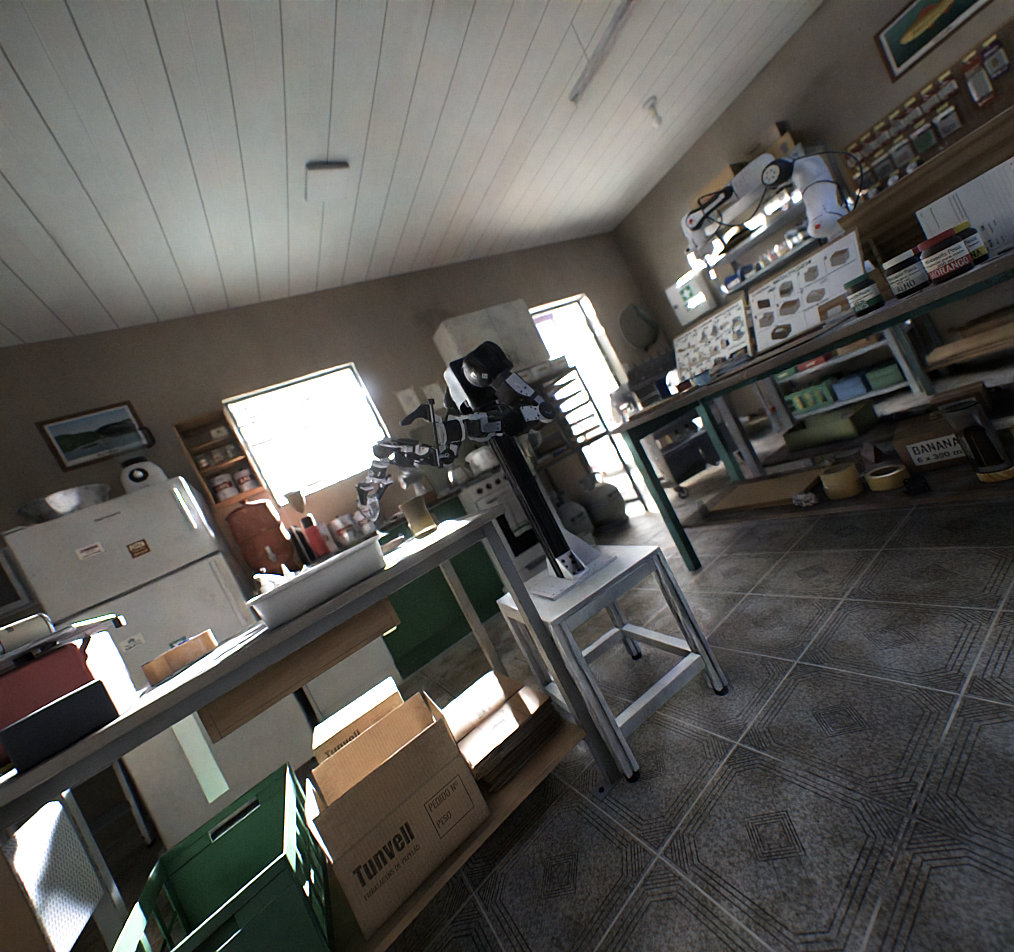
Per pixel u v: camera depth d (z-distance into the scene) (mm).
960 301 3098
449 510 2868
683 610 1261
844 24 3032
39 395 2475
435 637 2722
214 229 2324
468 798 1011
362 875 902
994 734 876
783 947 728
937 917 688
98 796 2265
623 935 840
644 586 2239
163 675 985
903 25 2851
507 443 1365
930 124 2897
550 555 1382
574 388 6490
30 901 879
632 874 928
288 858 861
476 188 3036
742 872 841
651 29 2500
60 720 746
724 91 3430
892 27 2885
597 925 875
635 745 1249
